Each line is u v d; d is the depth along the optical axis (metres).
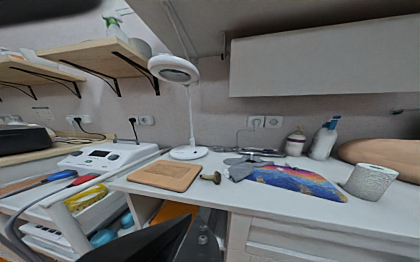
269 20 0.277
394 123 0.394
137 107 0.596
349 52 0.254
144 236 0.053
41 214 0.246
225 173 0.274
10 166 0.369
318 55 0.267
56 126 0.793
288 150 0.426
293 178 0.259
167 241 0.060
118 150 0.425
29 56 0.454
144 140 0.666
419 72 0.242
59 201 0.203
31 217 0.236
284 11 0.254
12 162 0.368
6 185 0.336
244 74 0.313
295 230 0.173
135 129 0.651
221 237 0.290
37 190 0.327
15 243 0.232
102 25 0.487
